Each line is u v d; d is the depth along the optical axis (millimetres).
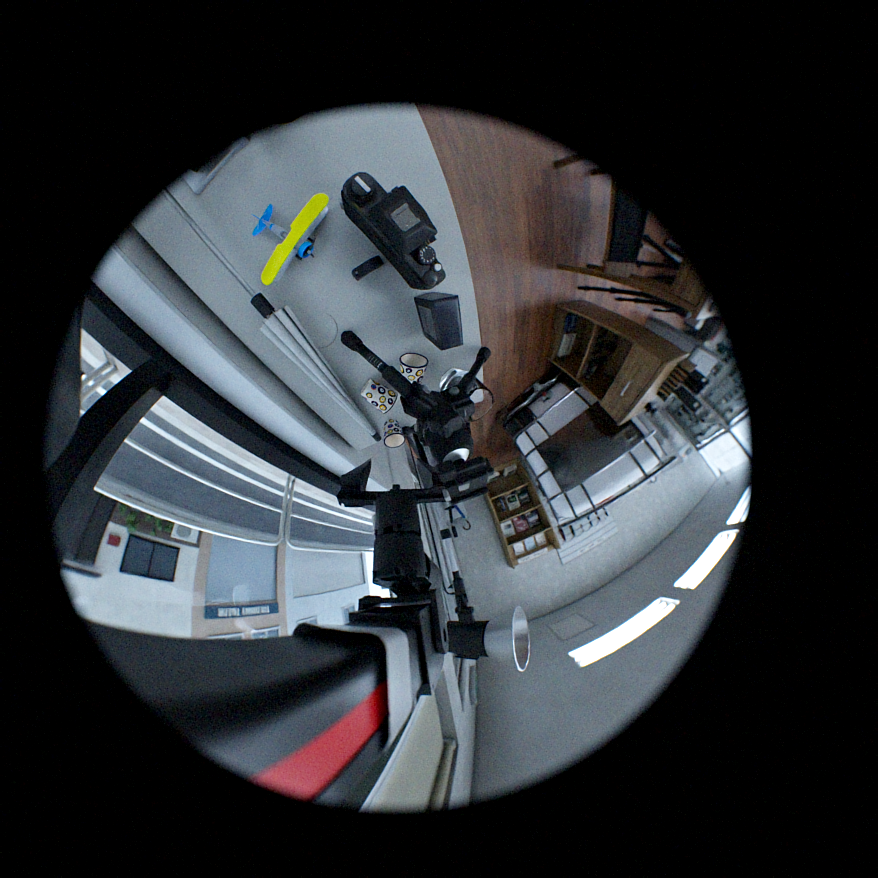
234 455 1291
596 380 647
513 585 1754
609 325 335
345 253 121
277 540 1359
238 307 132
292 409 295
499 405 1368
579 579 1290
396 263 124
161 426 797
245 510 2792
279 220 63
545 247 313
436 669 63
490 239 356
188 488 1748
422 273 114
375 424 402
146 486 1366
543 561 1711
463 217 286
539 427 1102
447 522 2494
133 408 66
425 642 70
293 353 194
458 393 216
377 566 138
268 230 68
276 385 264
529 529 2031
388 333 231
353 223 90
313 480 439
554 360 874
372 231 83
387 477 695
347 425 388
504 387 1193
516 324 742
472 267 490
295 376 259
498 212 234
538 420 1105
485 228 314
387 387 303
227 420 218
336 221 84
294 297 153
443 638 83
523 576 1751
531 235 285
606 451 629
